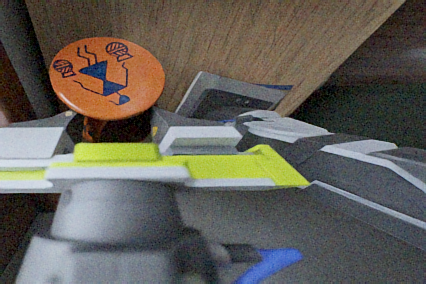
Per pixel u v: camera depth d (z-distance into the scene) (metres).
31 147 0.062
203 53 0.196
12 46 0.176
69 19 0.166
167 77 0.217
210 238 0.384
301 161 0.120
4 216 0.135
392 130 0.608
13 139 0.066
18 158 0.058
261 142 0.146
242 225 0.422
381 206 0.089
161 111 0.100
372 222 0.092
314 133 0.120
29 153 0.060
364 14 0.173
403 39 0.718
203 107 0.233
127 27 0.173
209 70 0.212
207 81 0.215
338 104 0.751
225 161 0.069
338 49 0.199
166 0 0.158
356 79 0.857
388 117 0.616
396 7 0.170
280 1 0.162
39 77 0.239
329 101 0.782
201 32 0.179
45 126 0.076
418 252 0.353
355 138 0.112
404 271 0.316
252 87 0.224
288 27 0.179
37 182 0.061
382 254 0.348
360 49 0.742
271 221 0.435
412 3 0.621
